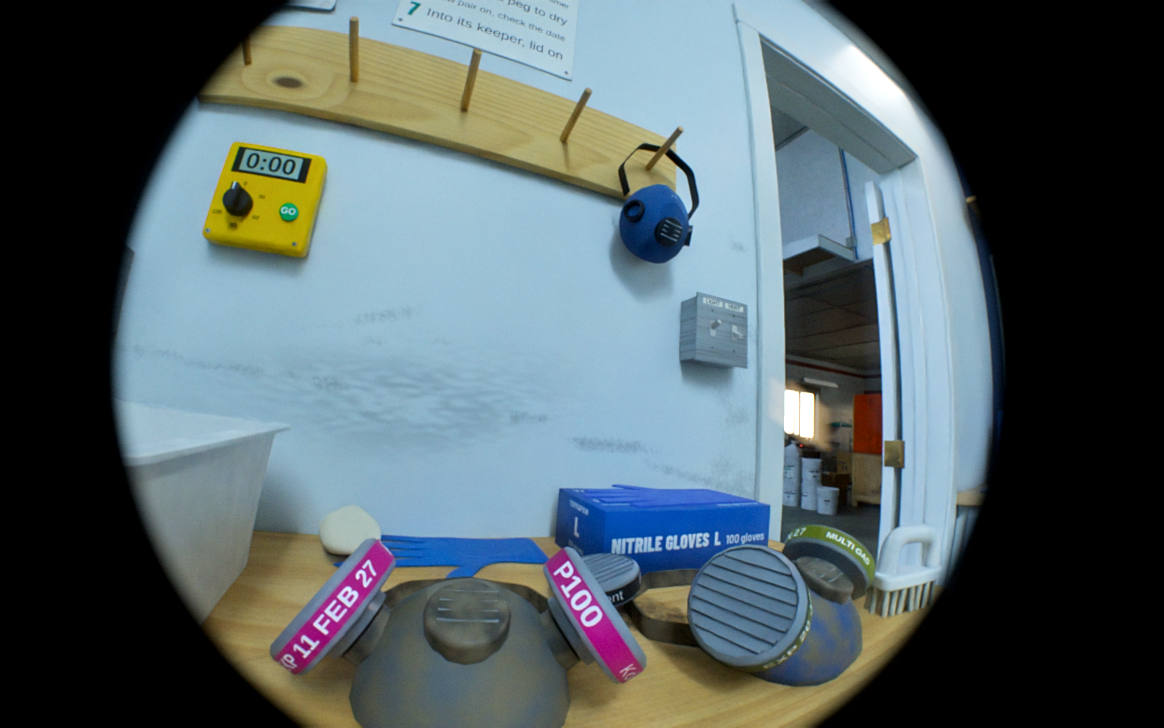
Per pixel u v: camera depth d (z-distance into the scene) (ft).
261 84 1.397
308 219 1.412
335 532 1.160
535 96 1.867
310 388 1.443
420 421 1.579
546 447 1.762
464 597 0.591
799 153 15.175
